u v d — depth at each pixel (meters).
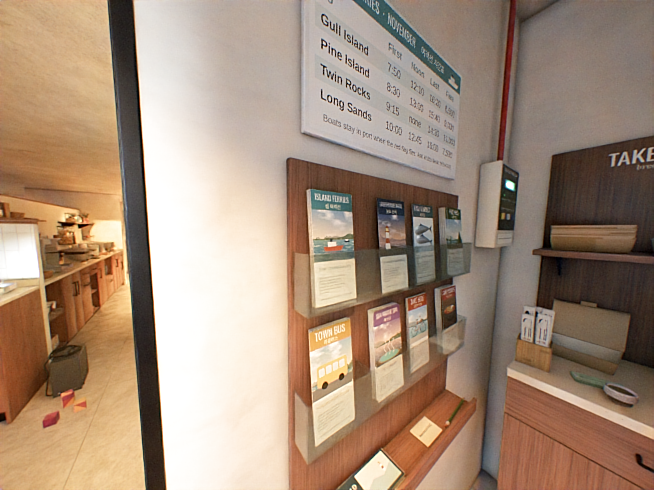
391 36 0.467
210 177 0.296
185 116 0.273
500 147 0.887
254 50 0.316
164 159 0.264
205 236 0.298
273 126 0.342
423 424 0.642
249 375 0.352
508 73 0.857
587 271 0.867
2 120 1.542
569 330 0.887
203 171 0.290
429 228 0.595
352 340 0.470
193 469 0.313
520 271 1.045
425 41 0.544
